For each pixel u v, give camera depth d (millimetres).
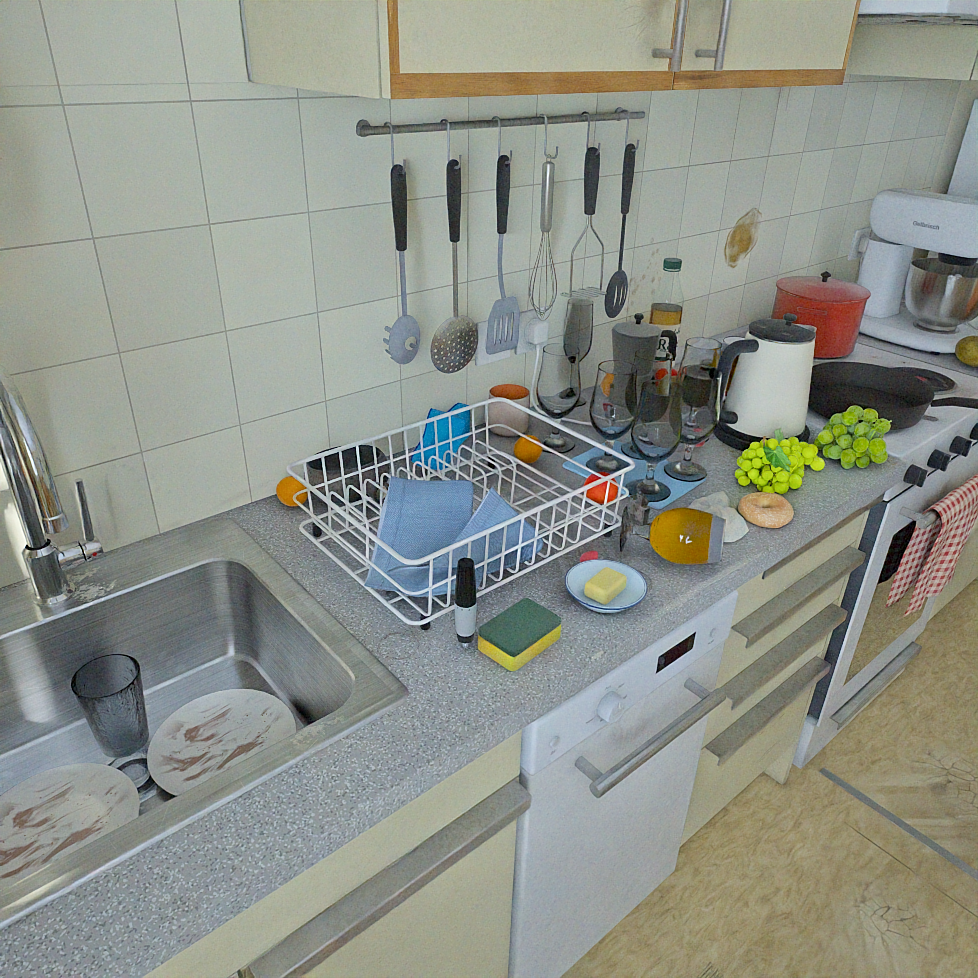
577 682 976
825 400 1585
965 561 2272
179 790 986
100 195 969
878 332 2058
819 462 1415
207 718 1100
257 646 1186
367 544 1089
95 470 1100
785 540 1231
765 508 1261
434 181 1274
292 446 1297
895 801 1905
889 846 1797
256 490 1286
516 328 1429
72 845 928
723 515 1223
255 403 1222
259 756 837
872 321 2090
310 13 880
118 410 1088
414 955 1063
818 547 1450
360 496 1257
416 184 1254
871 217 2063
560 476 1389
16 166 902
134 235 1013
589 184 1407
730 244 1880
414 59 820
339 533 1182
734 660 1400
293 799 795
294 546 1182
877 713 2154
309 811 783
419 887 935
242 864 732
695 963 1560
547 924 1289
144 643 1123
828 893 1695
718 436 1528
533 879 1186
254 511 1265
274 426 1260
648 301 1761
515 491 1340
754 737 1646
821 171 2015
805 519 1284
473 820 995
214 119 1020
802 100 1840
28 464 793
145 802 986
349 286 1248
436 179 1275
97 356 1042
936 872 1744
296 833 761
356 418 1360
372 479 1256
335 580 1112
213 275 1100
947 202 1906
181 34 958
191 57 974
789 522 1275
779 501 1280
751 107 1728
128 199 991
